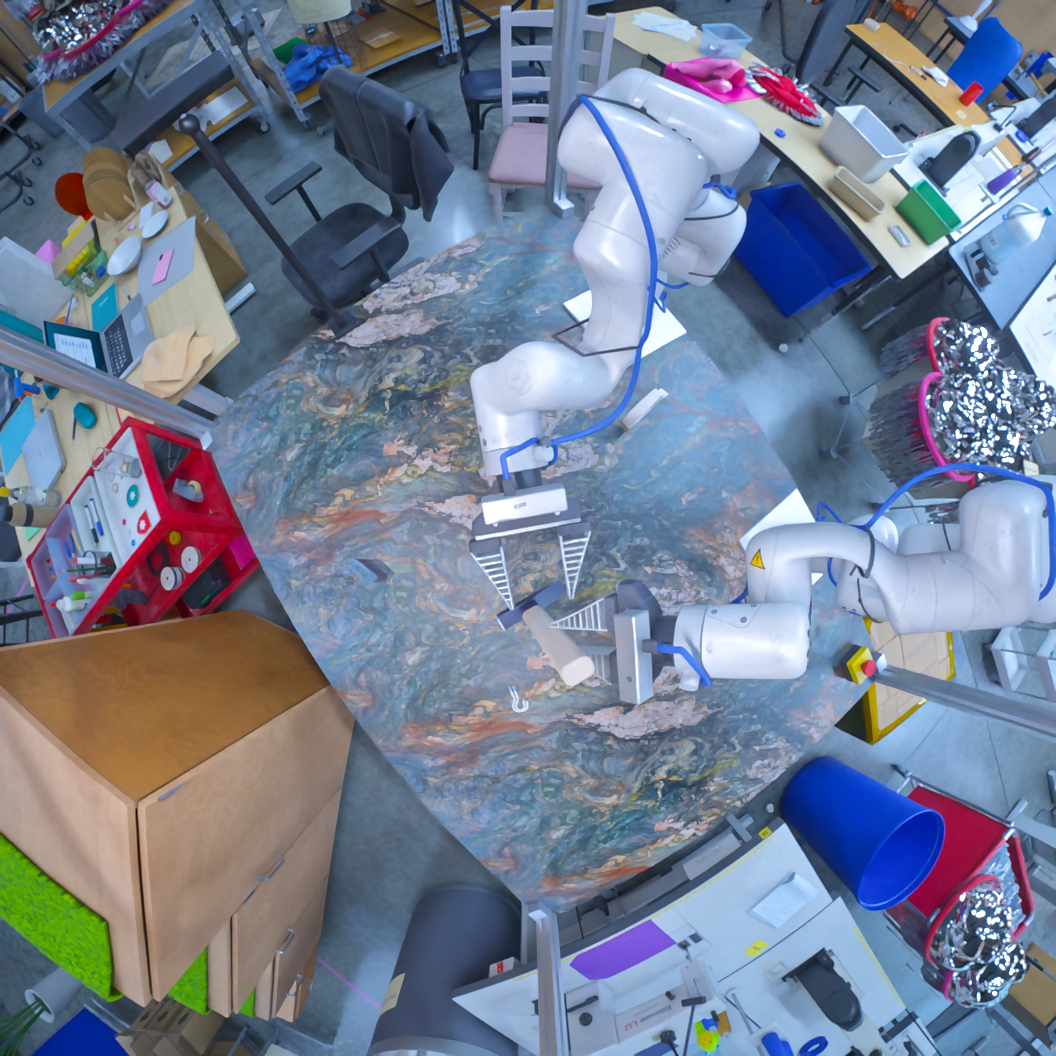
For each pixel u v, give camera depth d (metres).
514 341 0.859
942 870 0.948
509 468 0.473
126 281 0.955
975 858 0.878
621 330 0.427
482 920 1.328
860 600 0.509
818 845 1.210
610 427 0.850
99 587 0.788
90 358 0.855
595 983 0.805
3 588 1.615
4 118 1.720
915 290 1.242
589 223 0.316
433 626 0.830
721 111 0.254
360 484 0.843
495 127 1.761
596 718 0.822
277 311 1.694
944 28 1.786
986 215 0.962
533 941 1.224
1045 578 0.236
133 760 0.461
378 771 1.593
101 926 0.343
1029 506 0.209
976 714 0.494
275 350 1.682
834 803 1.246
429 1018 0.799
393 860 1.568
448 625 0.830
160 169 1.026
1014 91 1.132
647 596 0.435
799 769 1.592
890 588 0.299
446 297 0.864
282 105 1.796
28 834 0.363
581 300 0.852
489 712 0.822
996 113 1.021
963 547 0.273
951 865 0.935
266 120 1.788
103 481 0.834
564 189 0.812
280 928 0.924
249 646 1.177
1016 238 0.819
